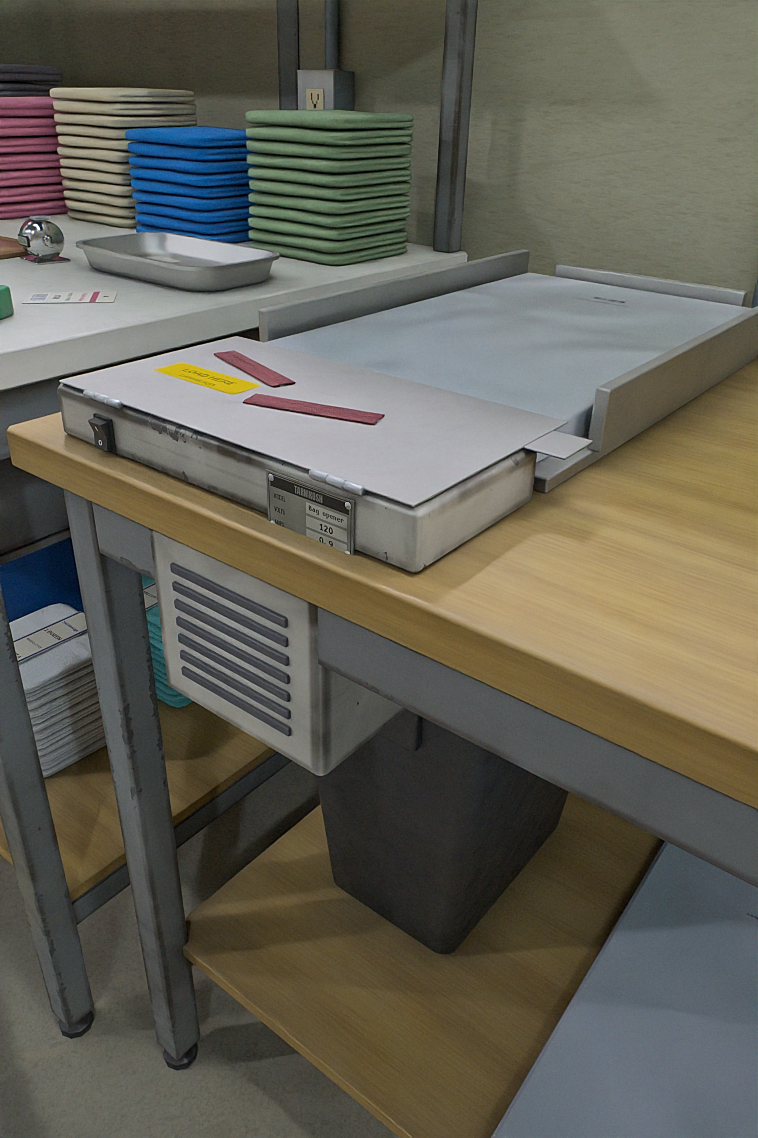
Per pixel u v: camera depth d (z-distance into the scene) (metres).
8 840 0.969
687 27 0.980
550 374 0.720
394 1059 0.895
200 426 0.565
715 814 0.431
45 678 1.147
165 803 0.894
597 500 0.586
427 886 0.945
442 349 0.772
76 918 1.063
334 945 1.011
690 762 0.393
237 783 1.240
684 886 1.071
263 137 1.077
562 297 0.988
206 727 1.313
